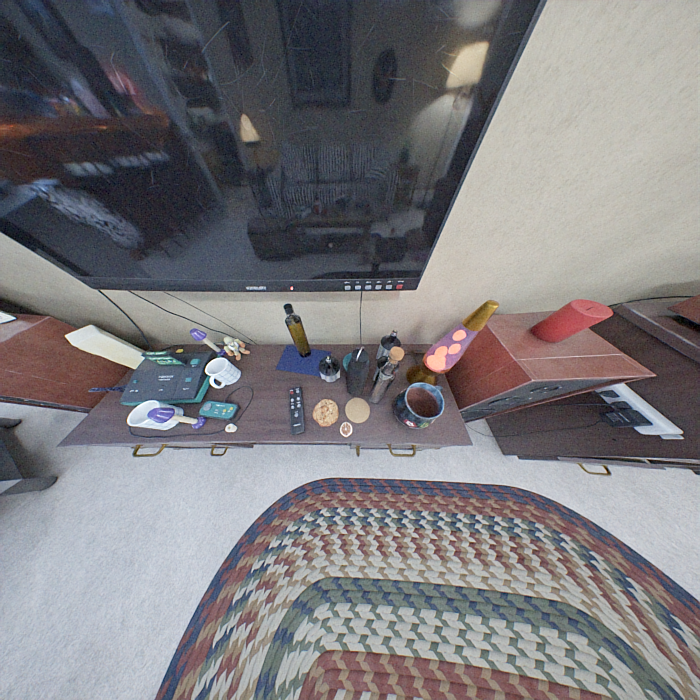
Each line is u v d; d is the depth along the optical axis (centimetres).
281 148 27.5
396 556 79.0
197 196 32.6
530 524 84.5
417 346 78.8
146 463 103.0
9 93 26.2
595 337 49.6
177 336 89.4
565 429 73.7
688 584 77.8
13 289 68.1
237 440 57.7
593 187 41.1
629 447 59.6
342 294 64.7
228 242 38.8
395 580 75.4
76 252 42.6
